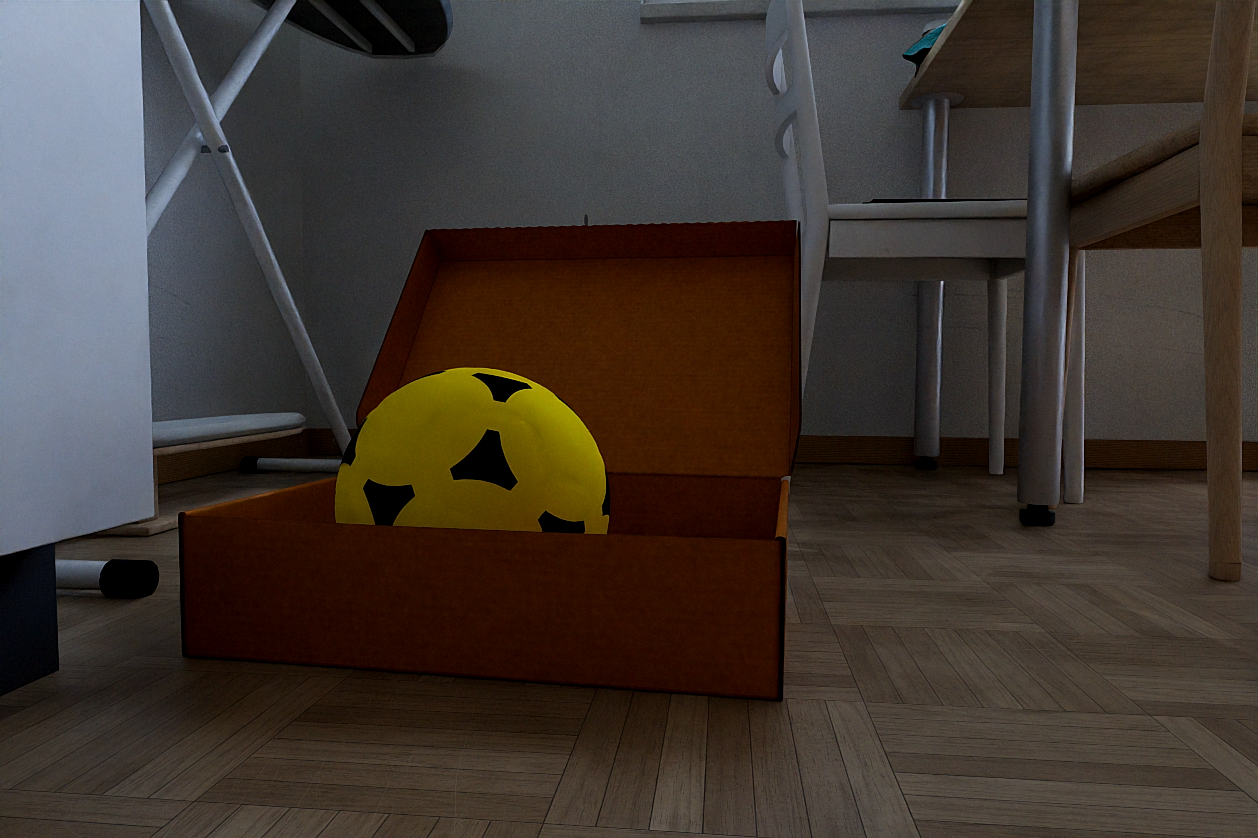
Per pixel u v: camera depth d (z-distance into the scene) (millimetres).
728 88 1828
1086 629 669
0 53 428
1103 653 612
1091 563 901
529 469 569
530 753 447
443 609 552
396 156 1914
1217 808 395
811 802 398
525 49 1869
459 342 932
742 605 518
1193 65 1510
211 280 1603
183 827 373
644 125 1851
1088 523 1139
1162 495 1404
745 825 378
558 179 1878
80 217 482
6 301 433
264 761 436
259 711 499
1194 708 513
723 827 376
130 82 521
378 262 1933
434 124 1900
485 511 555
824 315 1835
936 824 380
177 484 1460
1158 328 1765
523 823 378
